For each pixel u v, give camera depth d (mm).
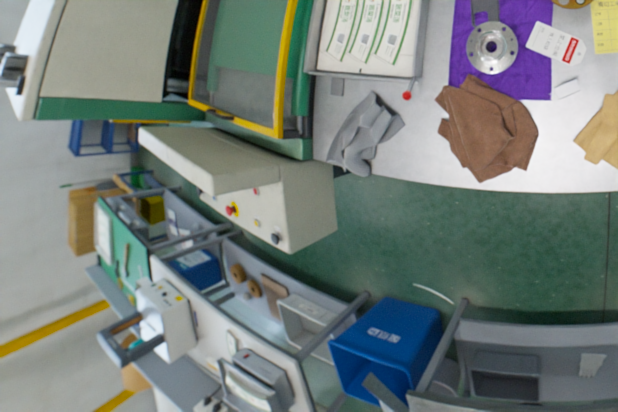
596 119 691
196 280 709
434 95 727
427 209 1413
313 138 686
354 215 1378
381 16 759
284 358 460
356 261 1289
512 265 1335
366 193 1421
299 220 566
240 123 550
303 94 674
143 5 386
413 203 1419
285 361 454
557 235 1386
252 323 963
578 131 705
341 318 890
